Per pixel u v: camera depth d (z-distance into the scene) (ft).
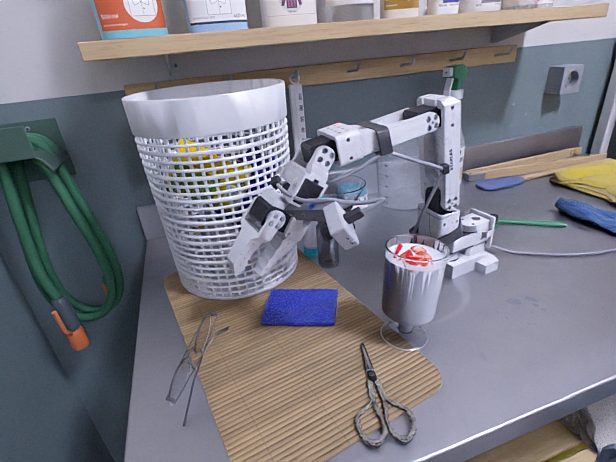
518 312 1.572
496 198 2.630
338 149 1.290
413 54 2.551
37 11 1.847
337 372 1.352
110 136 2.186
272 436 1.150
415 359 1.377
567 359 1.333
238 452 1.112
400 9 2.038
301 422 1.184
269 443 1.130
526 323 1.510
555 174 2.780
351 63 2.418
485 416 1.163
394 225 2.382
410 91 2.686
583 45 3.008
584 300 1.605
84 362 2.752
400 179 2.916
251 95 1.424
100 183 2.275
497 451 2.367
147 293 1.918
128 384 2.960
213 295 1.813
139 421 1.246
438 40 2.592
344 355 1.422
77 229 2.344
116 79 2.077
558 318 1.521
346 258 2.070
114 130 2.180
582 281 1.722
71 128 2.105
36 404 2.256
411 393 1.248
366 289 1.801
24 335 2.303
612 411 2.290
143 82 2.125
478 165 3.111
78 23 1.919
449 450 1.085
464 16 1.968
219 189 1.538
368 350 1.435
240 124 1.440
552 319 1.519
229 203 1.679
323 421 1.181
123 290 2.435
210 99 1.357
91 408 2.942
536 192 2.668
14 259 2.297
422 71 2.602
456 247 1.766
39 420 2.247
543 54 2.920
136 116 1.443
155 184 1.597
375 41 2.454
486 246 1.874
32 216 2.110
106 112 2.128
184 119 1.377
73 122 2.096
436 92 2.757
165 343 1.575
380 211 2.588
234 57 2.223
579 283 1.711
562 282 1.728
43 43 1.907
